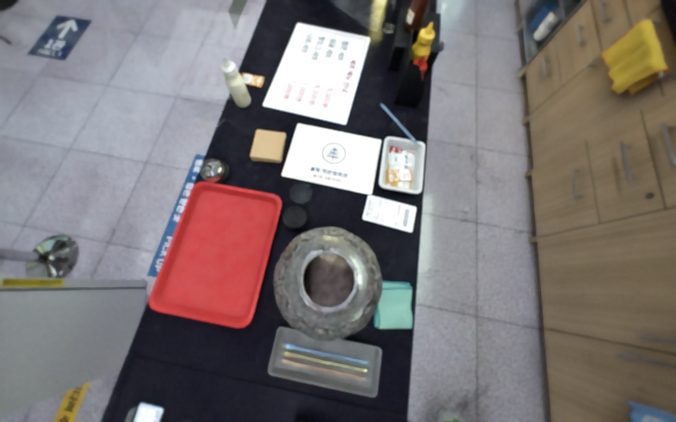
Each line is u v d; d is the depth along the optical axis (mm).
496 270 1554
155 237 1595
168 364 596
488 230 1635
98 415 1297
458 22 2241
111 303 1229
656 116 1035
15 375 823
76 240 1583
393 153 771
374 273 502
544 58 1713
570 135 1437
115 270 1527
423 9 742
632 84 1122
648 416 847
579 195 1306
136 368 592
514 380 1368
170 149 1798
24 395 839
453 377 1369
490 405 1331
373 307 490
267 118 821
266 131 783
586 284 1189
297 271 478
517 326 1454
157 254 1560
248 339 614
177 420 561
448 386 1356
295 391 583
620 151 1147
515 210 1681
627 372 976
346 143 793
